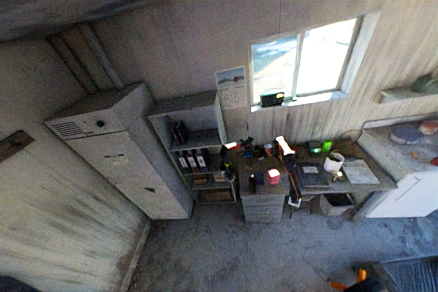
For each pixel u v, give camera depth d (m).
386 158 1.348
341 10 1.010
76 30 1.179
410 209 1.534
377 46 1.127
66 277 1.180
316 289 1.409
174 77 1.370
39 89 1.146
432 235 1.518
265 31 1.109
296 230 1.799
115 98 1.168
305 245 1.673
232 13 1.055
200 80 1.373
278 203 1.547
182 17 1.086
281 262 1.608
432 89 1.196
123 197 1.800
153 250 1.970
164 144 1.494
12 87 1.009
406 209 1.539
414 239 1.524
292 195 1.241
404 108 1.427
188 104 1.293
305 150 1.718
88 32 1.065
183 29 1.132
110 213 1.610
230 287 1.545
